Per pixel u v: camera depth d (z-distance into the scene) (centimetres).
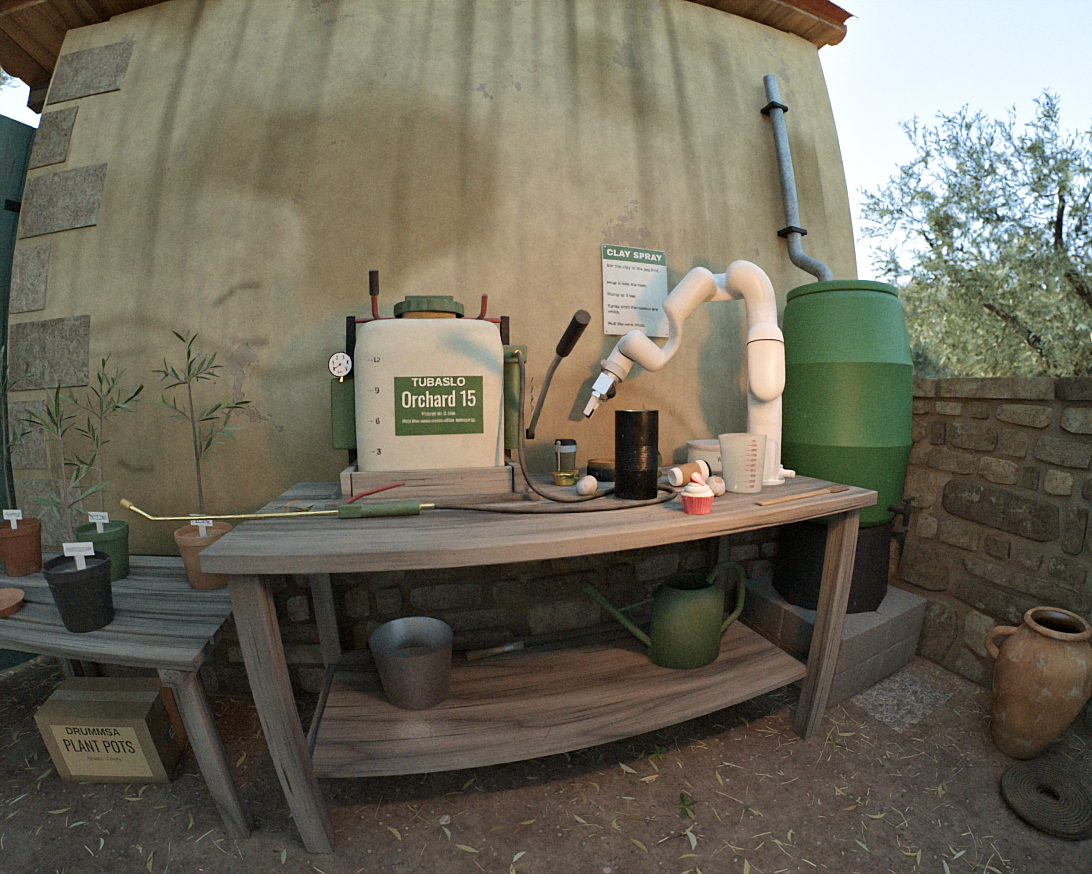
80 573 60.3
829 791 80.2
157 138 101.1
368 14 115.4
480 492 101.5
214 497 115.4
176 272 107.9
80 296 98.4
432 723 92.3
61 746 62.7
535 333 138.4
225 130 107.7
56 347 96.4
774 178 160.0
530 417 139.5
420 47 121.4
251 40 105.7
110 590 68.4
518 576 144.0
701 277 116.8
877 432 117.0
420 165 125.5
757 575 167.7
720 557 149.5
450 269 130.4
